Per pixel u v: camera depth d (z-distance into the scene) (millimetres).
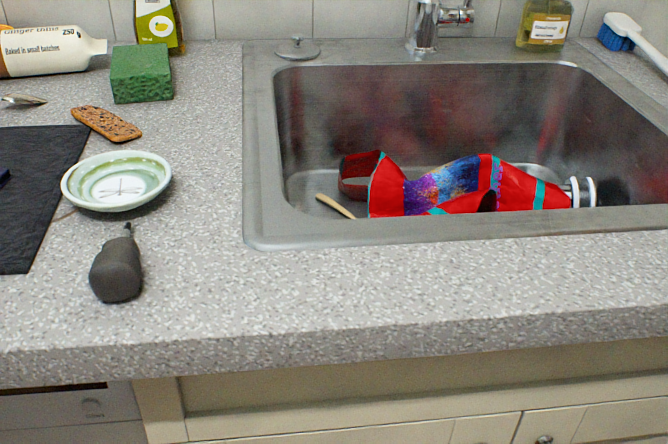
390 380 530
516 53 873
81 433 554
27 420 527
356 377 521
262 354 415
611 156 780
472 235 497
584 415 596
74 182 520
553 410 582
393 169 778
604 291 449
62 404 520
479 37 934
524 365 543
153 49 743
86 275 444
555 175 915
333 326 410
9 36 711
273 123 656
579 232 509
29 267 446
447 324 422
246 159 586
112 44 853
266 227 498
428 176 760
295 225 501
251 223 499
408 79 841
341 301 431
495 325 430
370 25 902
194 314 415
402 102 859
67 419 533
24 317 406
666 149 677
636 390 581
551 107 889
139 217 507
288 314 418
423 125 884
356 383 526
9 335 392
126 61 707
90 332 397
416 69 834
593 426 612
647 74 831
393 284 448
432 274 459
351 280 450
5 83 729
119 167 552
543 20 844
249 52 831
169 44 800
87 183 529
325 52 846
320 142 877
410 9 895
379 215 785
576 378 564
